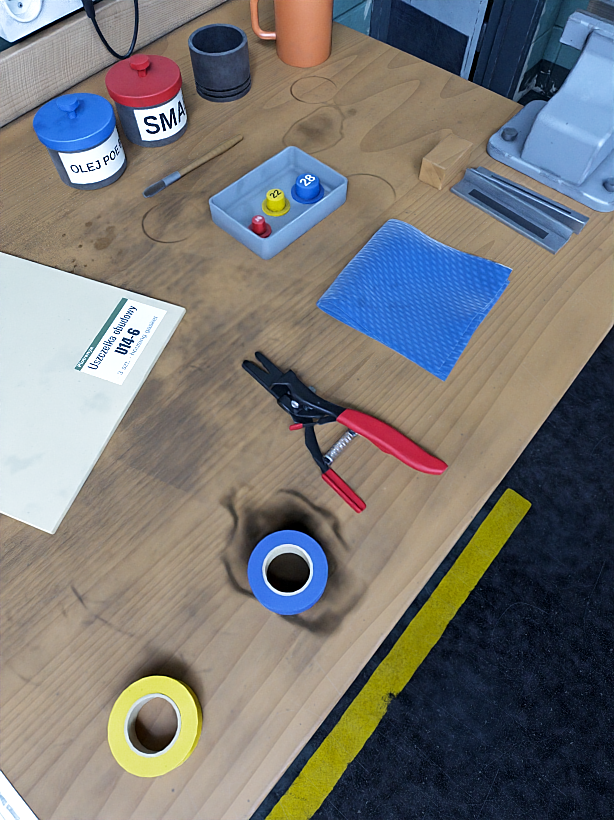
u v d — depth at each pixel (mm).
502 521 1351
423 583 413
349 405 485
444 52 2046
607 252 572
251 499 444
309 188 589
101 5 685
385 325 518
